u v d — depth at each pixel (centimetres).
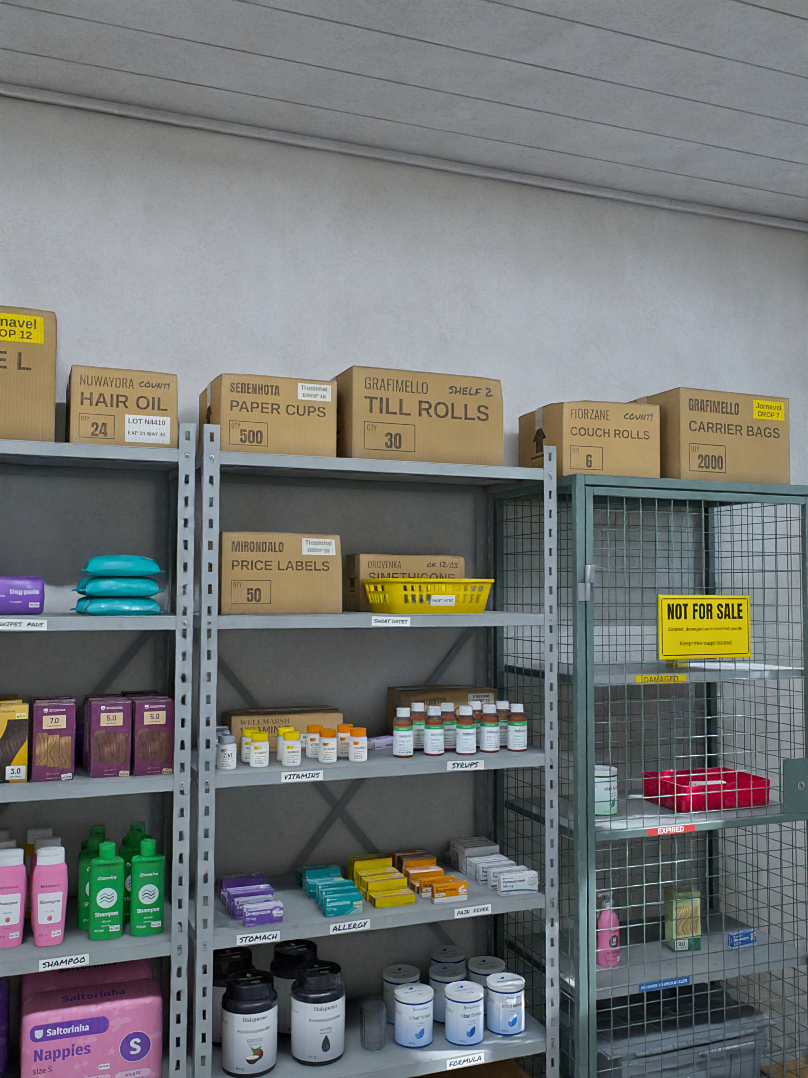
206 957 220.4
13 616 213.9
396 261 291.8
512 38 231.7
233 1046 230.0
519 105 263.7
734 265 336.8
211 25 226.8
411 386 250.0
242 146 276.6
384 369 247.5
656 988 258.4
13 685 248.6
